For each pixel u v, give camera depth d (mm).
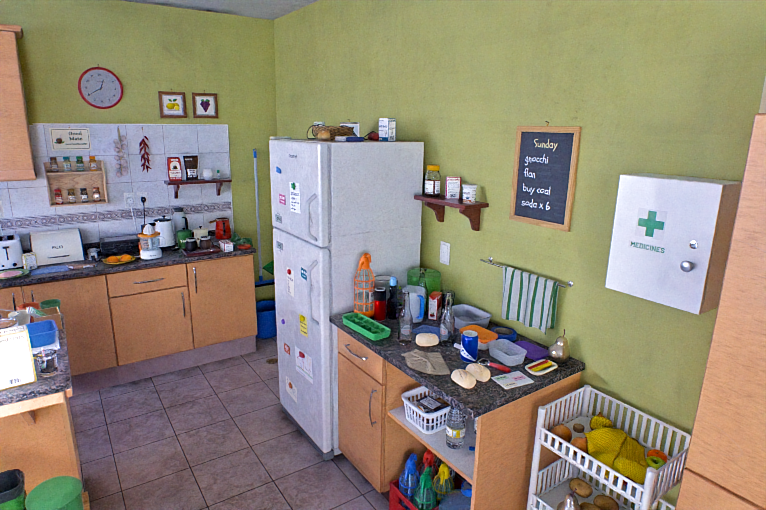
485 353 1996
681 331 1601
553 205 1940
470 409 1597
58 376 1673
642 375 1733
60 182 3324
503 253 2209
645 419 1694
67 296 2999
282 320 2787
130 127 3499
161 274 3292
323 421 2531
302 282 2515
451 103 2360
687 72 1484
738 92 1380
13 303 2816
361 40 2923
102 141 3419
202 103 3736
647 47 1573
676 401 1642
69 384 1648
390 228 2499
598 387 1889
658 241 1474
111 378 3311
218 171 3845
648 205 1485
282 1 3318
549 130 1905
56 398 1627
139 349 3314
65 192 3353
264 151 4110
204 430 2866
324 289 2354
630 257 1555
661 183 1444
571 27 1786
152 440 2762
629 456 1581
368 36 2858
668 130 1554
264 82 3983
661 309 1648
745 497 1119
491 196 2225
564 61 1829
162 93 3559
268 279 4385
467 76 2250
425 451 2367
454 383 1758
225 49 3757
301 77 3636
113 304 3160
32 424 1833
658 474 1412
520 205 2077
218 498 2341
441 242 2547
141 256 3278
